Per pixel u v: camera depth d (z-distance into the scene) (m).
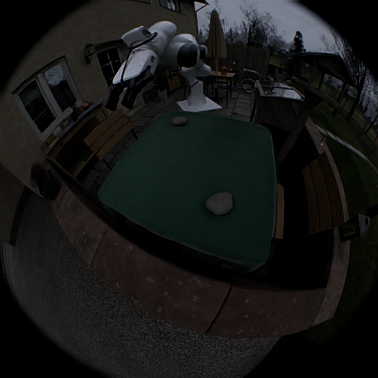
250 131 0.670
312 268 0.365
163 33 0.144
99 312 0.575
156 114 2.376
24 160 0.587
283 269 0.652
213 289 0.307
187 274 0.344
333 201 0.293
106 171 1.610
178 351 0.374
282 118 0.915
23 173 0.604
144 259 0.377
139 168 0.575
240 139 0.631
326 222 0.303
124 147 1.857
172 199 0.475
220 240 0.372
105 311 0.604
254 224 0.394
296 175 0.959
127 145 1.874
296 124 0.624
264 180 0.482
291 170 1.096
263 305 0.238
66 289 0.628
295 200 0.875
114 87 0.193
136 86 0.183
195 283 0.325
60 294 0.531
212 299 0.286
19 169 0.510
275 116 0.942
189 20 1.867
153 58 0.178
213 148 0.603
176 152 0.608
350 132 2.453
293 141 0.739
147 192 0.500
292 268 0.546
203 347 0.408
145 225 0.429
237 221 0.408
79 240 0.407
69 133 1.034
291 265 0.575
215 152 0.587
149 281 0.331
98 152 0.735
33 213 1.294
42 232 1.061
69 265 0.852
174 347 0.413
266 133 0.654
